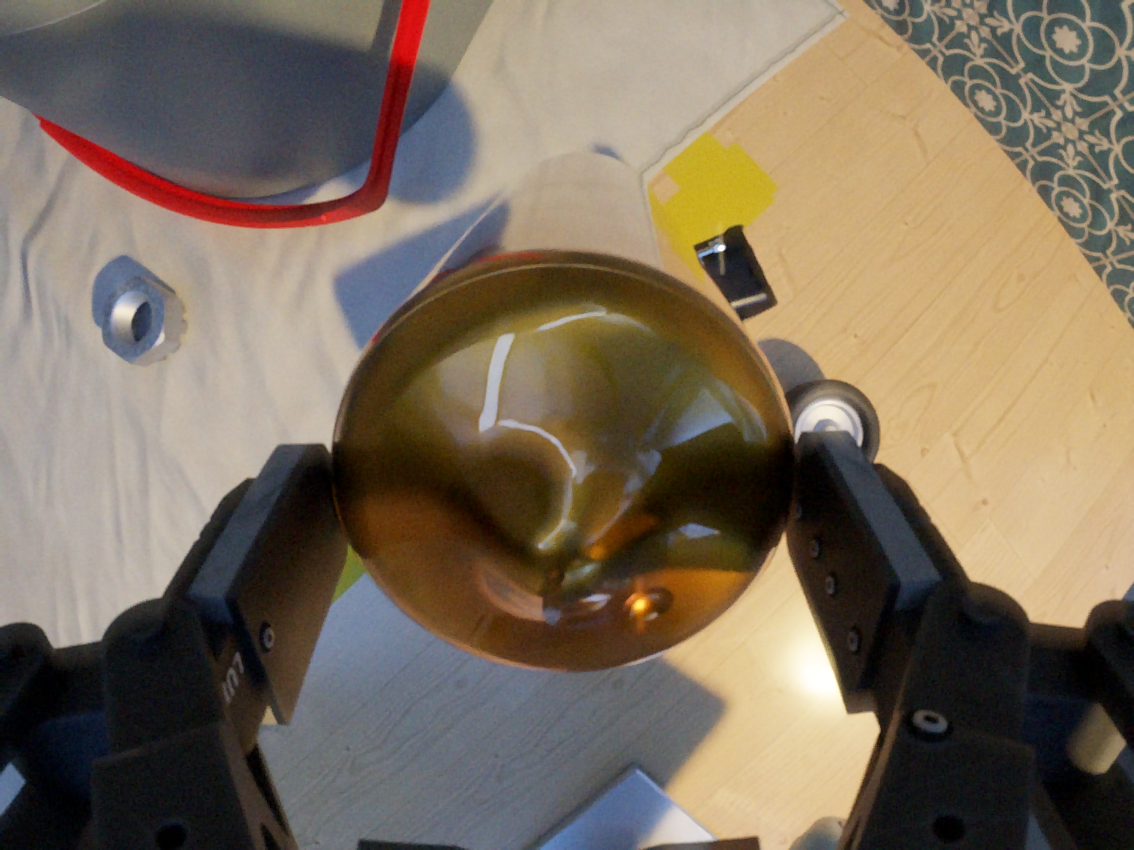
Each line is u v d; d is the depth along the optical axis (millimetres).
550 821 418
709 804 422
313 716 412
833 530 92
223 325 409
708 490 96
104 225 404
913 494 95
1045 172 408
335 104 323
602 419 91
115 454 406
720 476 96
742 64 421
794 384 423
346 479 100
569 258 93
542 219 119
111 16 179
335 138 357
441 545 98
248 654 78
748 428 95
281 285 408
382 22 287
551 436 91
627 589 98
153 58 211
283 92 284
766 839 423
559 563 88
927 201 427
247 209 395
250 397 410
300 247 411
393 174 413
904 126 426
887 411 426
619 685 419
